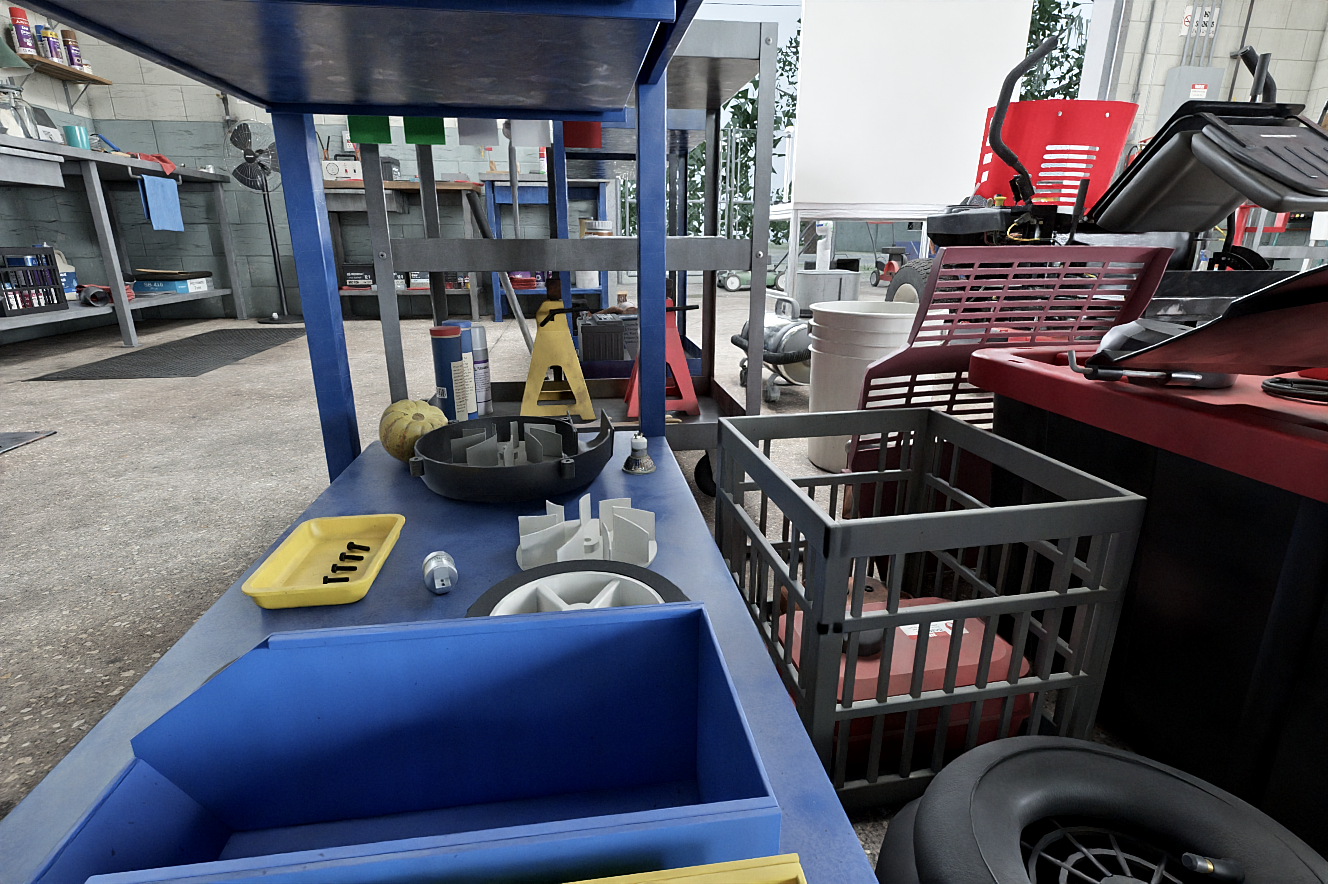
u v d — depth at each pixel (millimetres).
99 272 3963
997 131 2101
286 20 525
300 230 914
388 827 356
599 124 1015
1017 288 2400
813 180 3405
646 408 1061
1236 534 543
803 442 1710
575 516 766
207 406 2068
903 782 606
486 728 358
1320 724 498
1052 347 859
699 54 1061
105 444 1684
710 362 1673
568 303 1823
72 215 3765
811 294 4375
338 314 977
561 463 768
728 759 294
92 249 3912
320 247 924
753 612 716
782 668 632
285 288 4377
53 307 2916
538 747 366
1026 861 558
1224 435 516
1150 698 647
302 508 1286
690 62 1095
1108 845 561
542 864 216
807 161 3372
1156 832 441
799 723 439
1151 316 1887
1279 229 3618
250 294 4358
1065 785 459
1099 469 674
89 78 3695
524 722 360
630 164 2494
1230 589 554
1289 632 519
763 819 224
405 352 3059
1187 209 2019
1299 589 508
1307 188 1558
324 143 4160
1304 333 551
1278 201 1573
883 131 3393
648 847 220
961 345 869
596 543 673
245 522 1222
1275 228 3613
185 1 483
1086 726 632
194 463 1543
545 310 1430
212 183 4034
